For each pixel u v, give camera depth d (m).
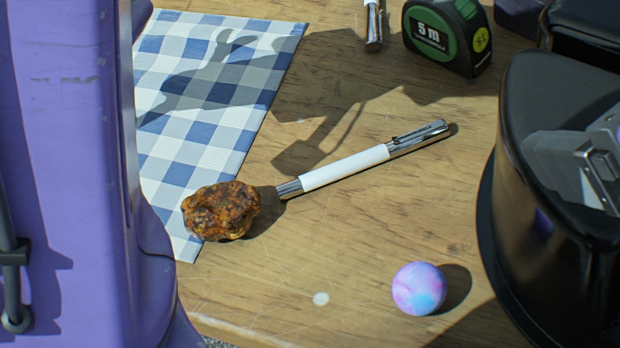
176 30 0.824
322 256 0.633
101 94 0.196
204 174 0.706
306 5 0.823
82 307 0.223
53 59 0.190
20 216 0.209
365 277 0.614
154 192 0.703
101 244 0.215
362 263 0.622
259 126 0.730
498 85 0.711
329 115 0.725
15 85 0.192
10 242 0.206
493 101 0.701
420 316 0.584
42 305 0.222
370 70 0.751
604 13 0.566
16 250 0.208
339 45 0.779
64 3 0.184
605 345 0.507
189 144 0.732
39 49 0.188
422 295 0.560
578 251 0.472
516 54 0.561
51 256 0.215
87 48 0.189
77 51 0.189
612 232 0.457
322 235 0.646
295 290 0.618
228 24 0.822
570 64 0.542
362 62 0.759
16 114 0.196
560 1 0.583
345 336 0.585
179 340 0.268
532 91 0.533
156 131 0.749
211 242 0.661
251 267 0.638
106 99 0.198
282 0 0.835
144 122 0.759
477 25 0.696
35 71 0.191
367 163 0.672
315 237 0.646
